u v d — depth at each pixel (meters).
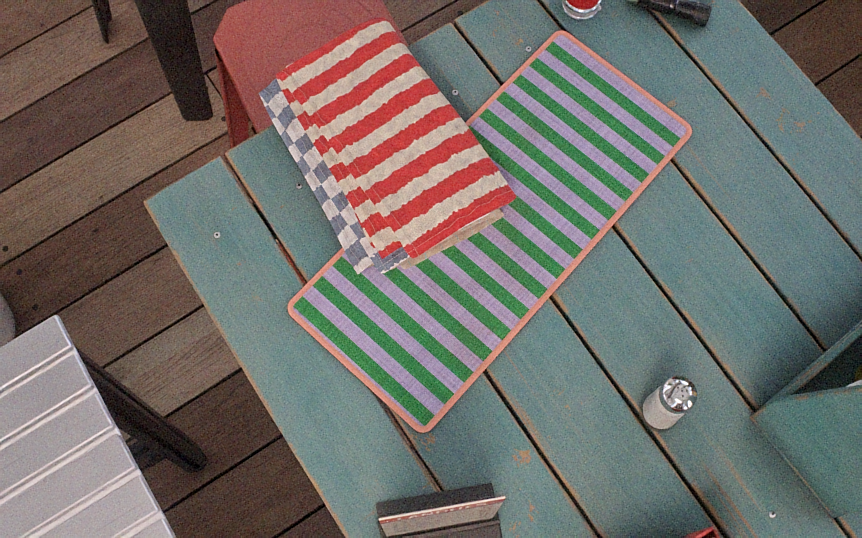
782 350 0.962
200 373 1.715
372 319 0.973
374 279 0.988
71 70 1.933
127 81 1.923
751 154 1.038
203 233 1.009
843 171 1.031
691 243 1.003
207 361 1.723
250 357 0.963
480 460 0.927
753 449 0.928
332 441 0.934
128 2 1.989
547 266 0.991
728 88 1.067
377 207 0.962
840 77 1.920
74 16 1.987
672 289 0.985
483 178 0.980
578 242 1.000
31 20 1.977
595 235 1.003
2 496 0.936
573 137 1.043
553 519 0.907
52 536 0.916
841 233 1.010
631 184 1.023
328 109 1.004
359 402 0.947
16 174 1.854
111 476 0.937
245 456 1.665
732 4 1.106
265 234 1.008
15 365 0.976
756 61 1.079
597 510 0.909
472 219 0.965
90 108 1.903
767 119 1.053
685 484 0.919
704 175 1.030
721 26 1.095
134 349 1.745
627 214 1.014
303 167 1.023
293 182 1.029
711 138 1.045
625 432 0.935
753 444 0.930
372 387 0.949
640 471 0.922
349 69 1.019
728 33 1.092
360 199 0.975
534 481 0.919
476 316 0.973
